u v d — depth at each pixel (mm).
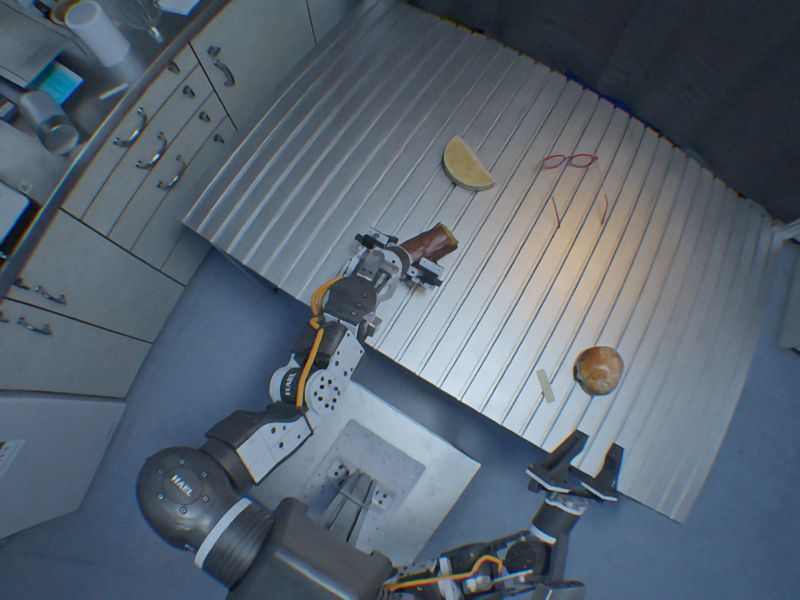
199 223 946
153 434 1544
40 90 786
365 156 983
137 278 1281
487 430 1569
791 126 735
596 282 922
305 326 625
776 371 1609
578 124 1012
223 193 962
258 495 1069
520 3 912
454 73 1039
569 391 883
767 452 1528
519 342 905
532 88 1033
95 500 1469
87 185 901
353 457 1087
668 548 1448
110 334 1260
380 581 411
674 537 1458
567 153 992
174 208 1297
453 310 916
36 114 755
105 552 1421
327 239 938
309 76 1036
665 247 943
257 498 1067
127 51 882
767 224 965
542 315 906
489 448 1554
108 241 1073
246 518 397
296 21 1301
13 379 912
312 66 1050
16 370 910
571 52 990
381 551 1041
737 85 743
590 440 860
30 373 960
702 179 988
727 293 933
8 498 1038
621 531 1473
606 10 806
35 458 1070
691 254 953
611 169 985
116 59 868
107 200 995
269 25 1196
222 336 1636
